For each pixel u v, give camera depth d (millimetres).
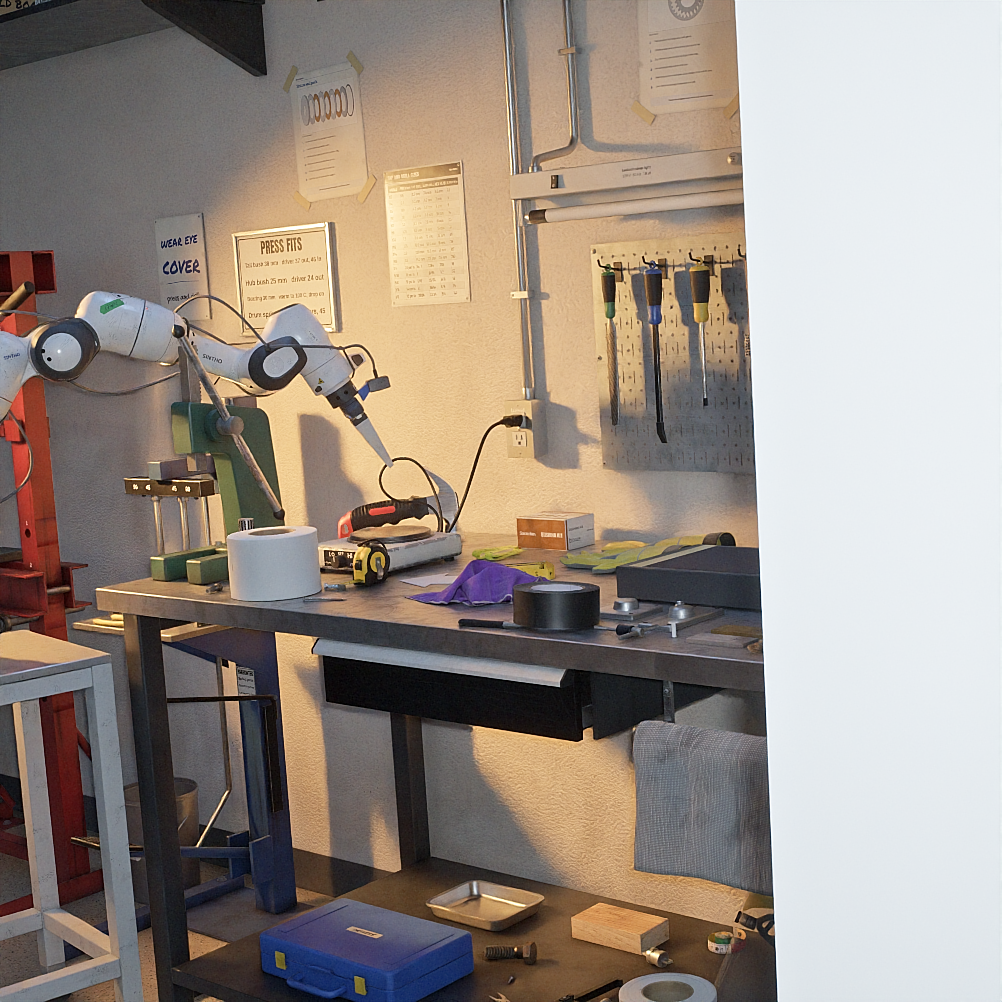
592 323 3174
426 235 3420
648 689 2441
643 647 2218
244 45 3617
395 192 3461
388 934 2963
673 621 2269
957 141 659
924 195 672
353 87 3501
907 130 673
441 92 3345
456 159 3343
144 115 3966
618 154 3083
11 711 4702
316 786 3881
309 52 3575
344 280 3597
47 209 4271
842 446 712
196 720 4146
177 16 3475
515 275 3283
